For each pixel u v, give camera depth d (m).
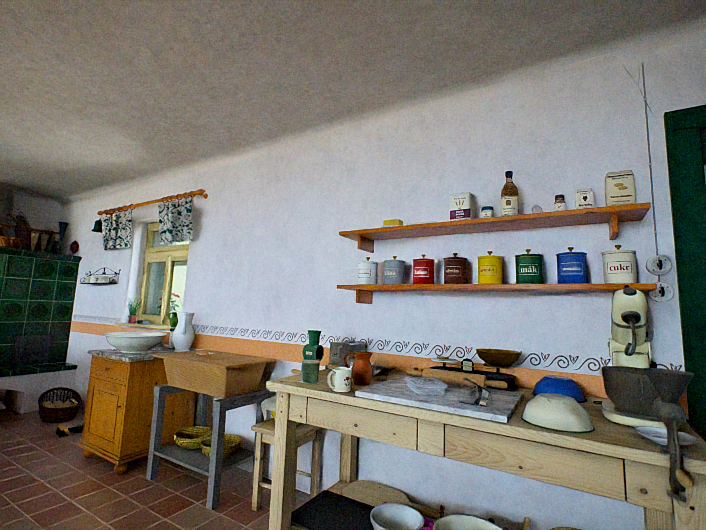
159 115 2.468
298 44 1.753
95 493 2.168
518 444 1.139
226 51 1.820
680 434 1.039
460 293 1.939
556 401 1.130
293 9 1.548
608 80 1.713
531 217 1.605
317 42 1.736
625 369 1.313
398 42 1.716
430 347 1.984
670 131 1.544
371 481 2.014
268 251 2.712
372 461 2.070
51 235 4.287
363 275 2.066
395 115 2.282
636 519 1.459
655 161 1.580
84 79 2.095
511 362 1.627
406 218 2.161
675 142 1.535
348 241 2.353
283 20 1.610
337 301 2.336
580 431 1.073
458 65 1.860
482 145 1.983
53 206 4.689
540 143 1.831
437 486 1.870
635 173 1.612
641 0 1.443
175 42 1.770
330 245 2.424
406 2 1.492
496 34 1.645
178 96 2.232
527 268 1.632
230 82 2.073
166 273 3.521
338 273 2.361
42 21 1.667
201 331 2.986
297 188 2.645
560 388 1.477
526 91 1.900
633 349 1.227
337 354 1.988
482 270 1.737
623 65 1.690
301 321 2.465
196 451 2.387
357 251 2.308
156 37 1.742
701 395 1.393
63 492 2.166
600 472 1.026
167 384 2.507
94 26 1.686
